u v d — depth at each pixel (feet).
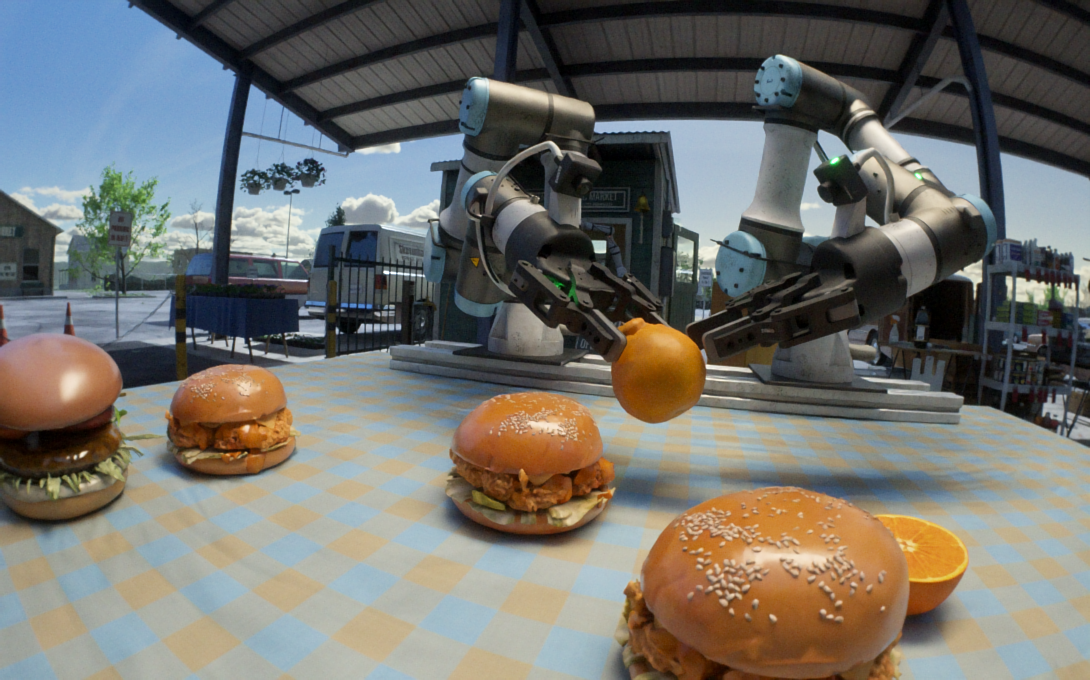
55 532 0.471
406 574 0.658
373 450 1.213
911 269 0.915
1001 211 9.308
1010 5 8.408
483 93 1.613
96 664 0.275
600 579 0.683
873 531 0.372
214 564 0.572
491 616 0.575
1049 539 0.543
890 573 0.324
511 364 2.268
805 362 1.871
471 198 1.584
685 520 0.491
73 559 0.434
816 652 0.294
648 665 0.424
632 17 15.892
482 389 2.143
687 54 18.282
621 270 14.332
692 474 1.162
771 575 0.347
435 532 0.805
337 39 18.919
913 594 0.446
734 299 1.200
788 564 0.349
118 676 0.279
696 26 16.358
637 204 13.977
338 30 18.262
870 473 1.108
